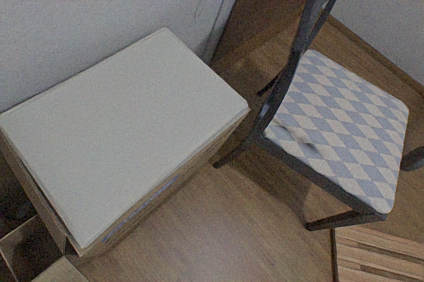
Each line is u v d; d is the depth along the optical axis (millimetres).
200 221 1144
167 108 615
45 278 492
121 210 490
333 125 943
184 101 633
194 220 1142
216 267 1070
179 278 1027
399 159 948
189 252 1078
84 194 492
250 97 1528
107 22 650
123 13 666
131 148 552
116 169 525
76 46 637
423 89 1784
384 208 841
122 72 640
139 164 538
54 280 509
